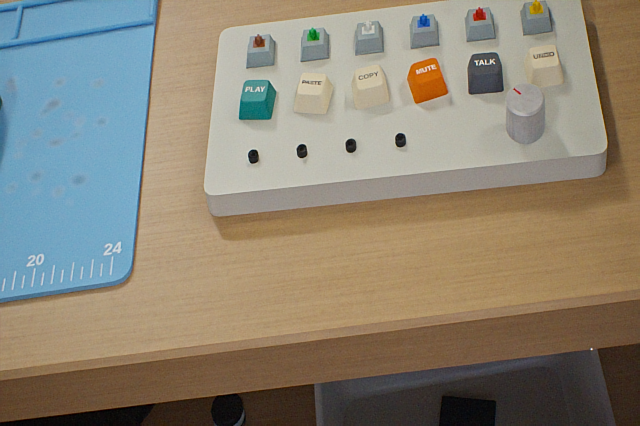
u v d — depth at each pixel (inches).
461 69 21.76
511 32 22.18
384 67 22.12
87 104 23.38
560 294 18.87
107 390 19.90
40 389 19.84
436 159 20.45
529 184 20.42
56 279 20.60
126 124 22.83
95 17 25.09
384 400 44.28
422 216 20.34
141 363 19.46
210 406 45.32
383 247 20.04
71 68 24.15
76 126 23.02
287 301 19.63
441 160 20.41
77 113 23.25
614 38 22.37
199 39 24.25
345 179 20.48
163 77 23.68
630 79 21.62
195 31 24.43
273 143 21.31
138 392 19.95
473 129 20.76
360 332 19.11
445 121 20.99
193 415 45.18
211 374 19.68
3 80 24.25
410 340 19.23
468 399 43.22
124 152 22.35
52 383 19.75
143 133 22.60
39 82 24.03
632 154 20.48
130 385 19.82
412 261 19.75
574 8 22.33
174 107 23.07
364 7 24.08
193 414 45.21
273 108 21.89
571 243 19.47
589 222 19.69
